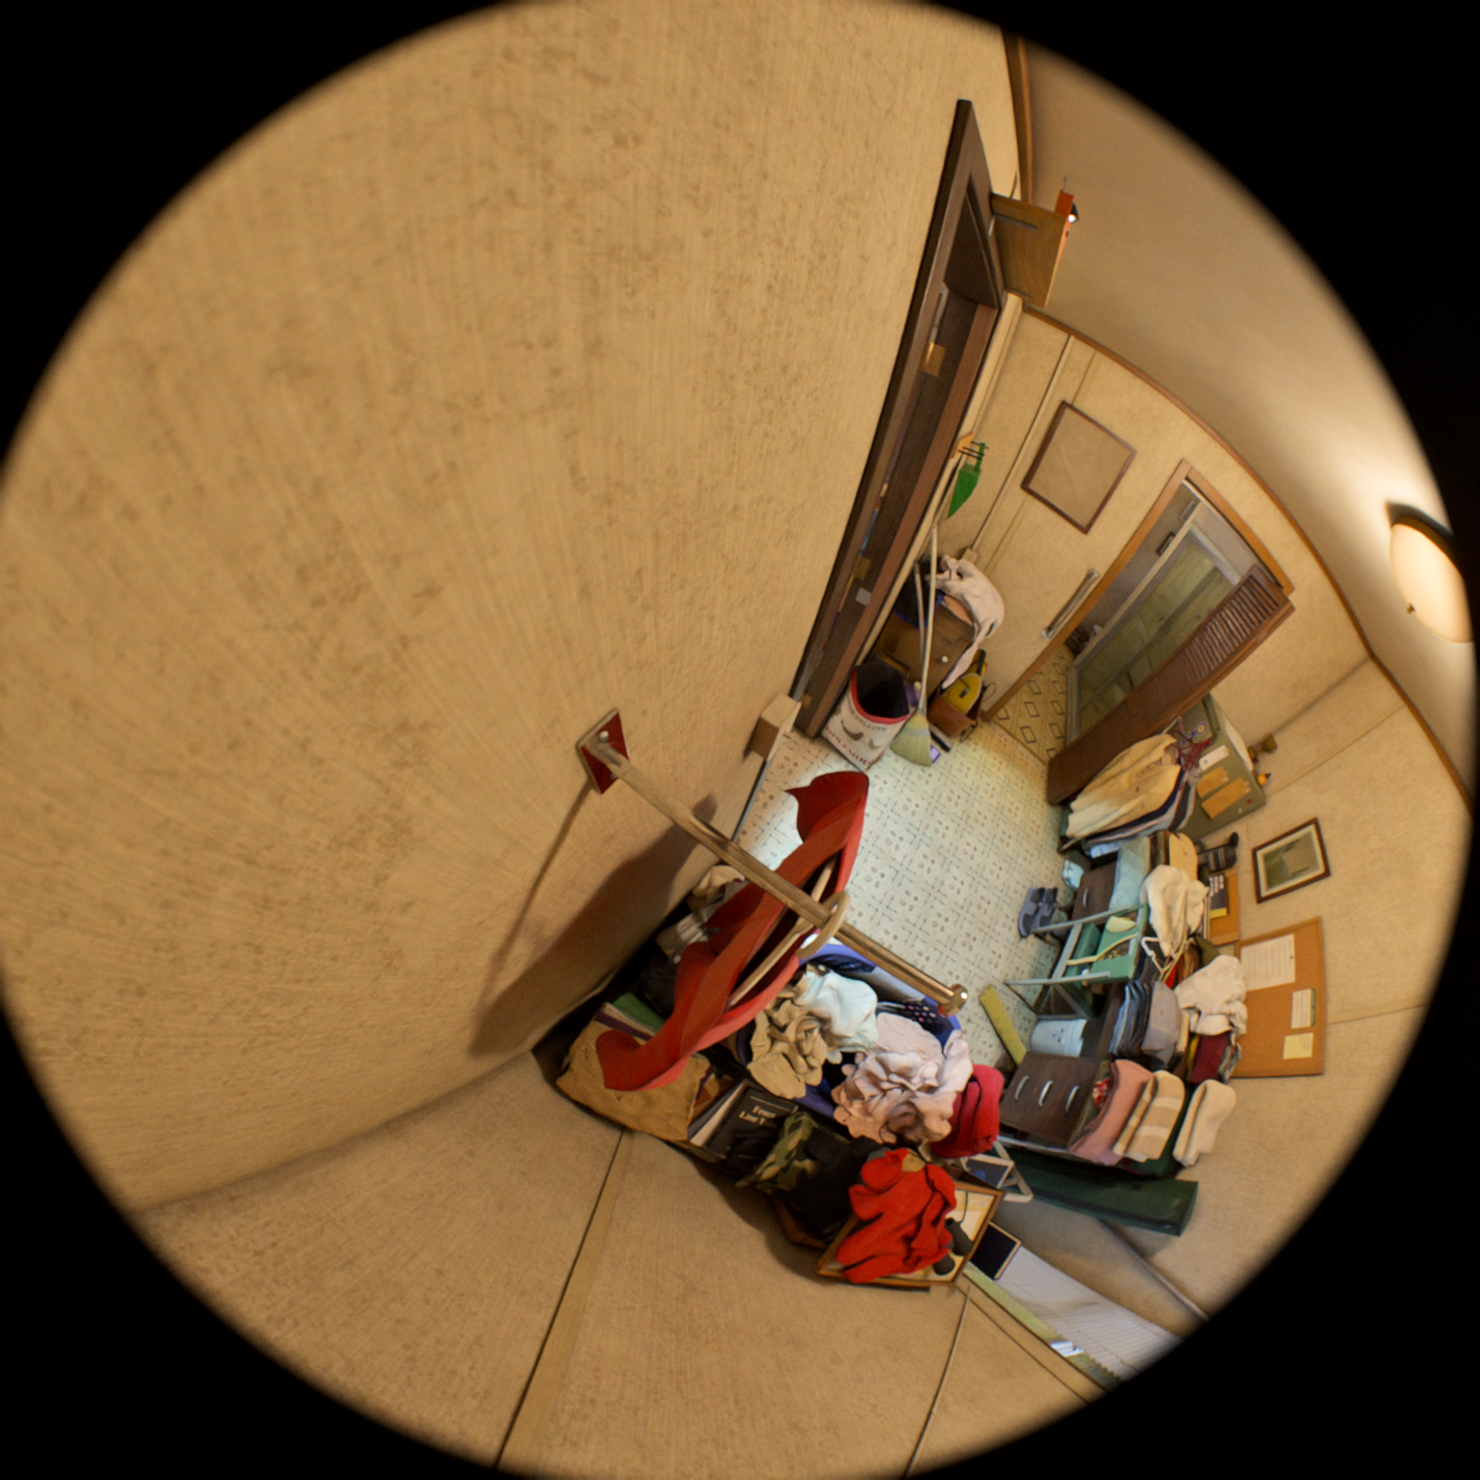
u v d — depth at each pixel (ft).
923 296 0.530
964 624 5.272
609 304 0.232
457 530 0.311
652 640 0.787
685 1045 0.846
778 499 0.832
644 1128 2.012
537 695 0.589
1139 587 5.707
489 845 0.683
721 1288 0.672
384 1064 0.619
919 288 0.514
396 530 0.251
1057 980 3.566
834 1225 1.245
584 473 0.397
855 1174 1.702
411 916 0.547
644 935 3.868
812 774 6.551
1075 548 3.933
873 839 6.020
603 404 0.339
